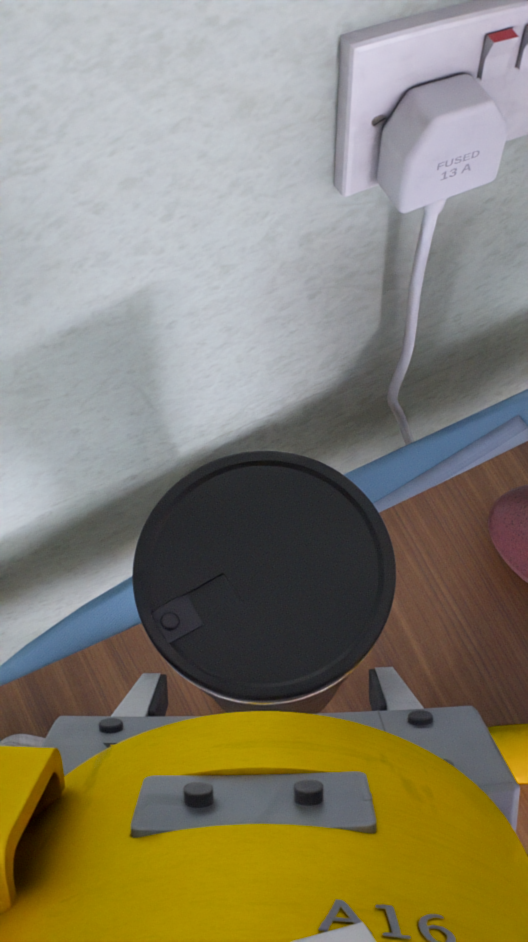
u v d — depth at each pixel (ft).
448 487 1.677
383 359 1.800
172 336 1.388
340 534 1.077
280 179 1.167
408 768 0.434
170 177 1.070
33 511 1.684
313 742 0.436
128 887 0.313
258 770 0.404
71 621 1.609
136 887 0.311
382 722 0.713
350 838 0.344
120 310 1.267
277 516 1.087
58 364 1.311
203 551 1.074
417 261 1.368
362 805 0.370
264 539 1.077
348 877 0.313
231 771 0.404
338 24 0.950
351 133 1.098
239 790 0.388
